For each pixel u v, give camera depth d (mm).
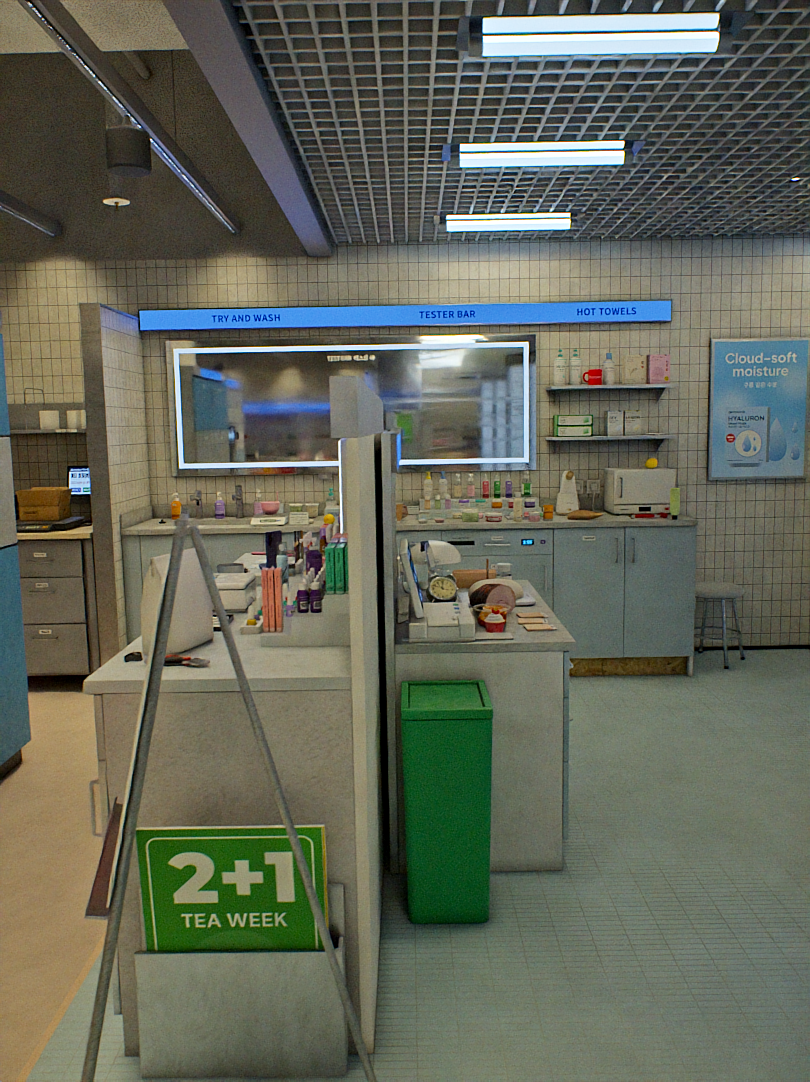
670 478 5235
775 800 3434
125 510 5099
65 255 5415
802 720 4340
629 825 3245
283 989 1990
